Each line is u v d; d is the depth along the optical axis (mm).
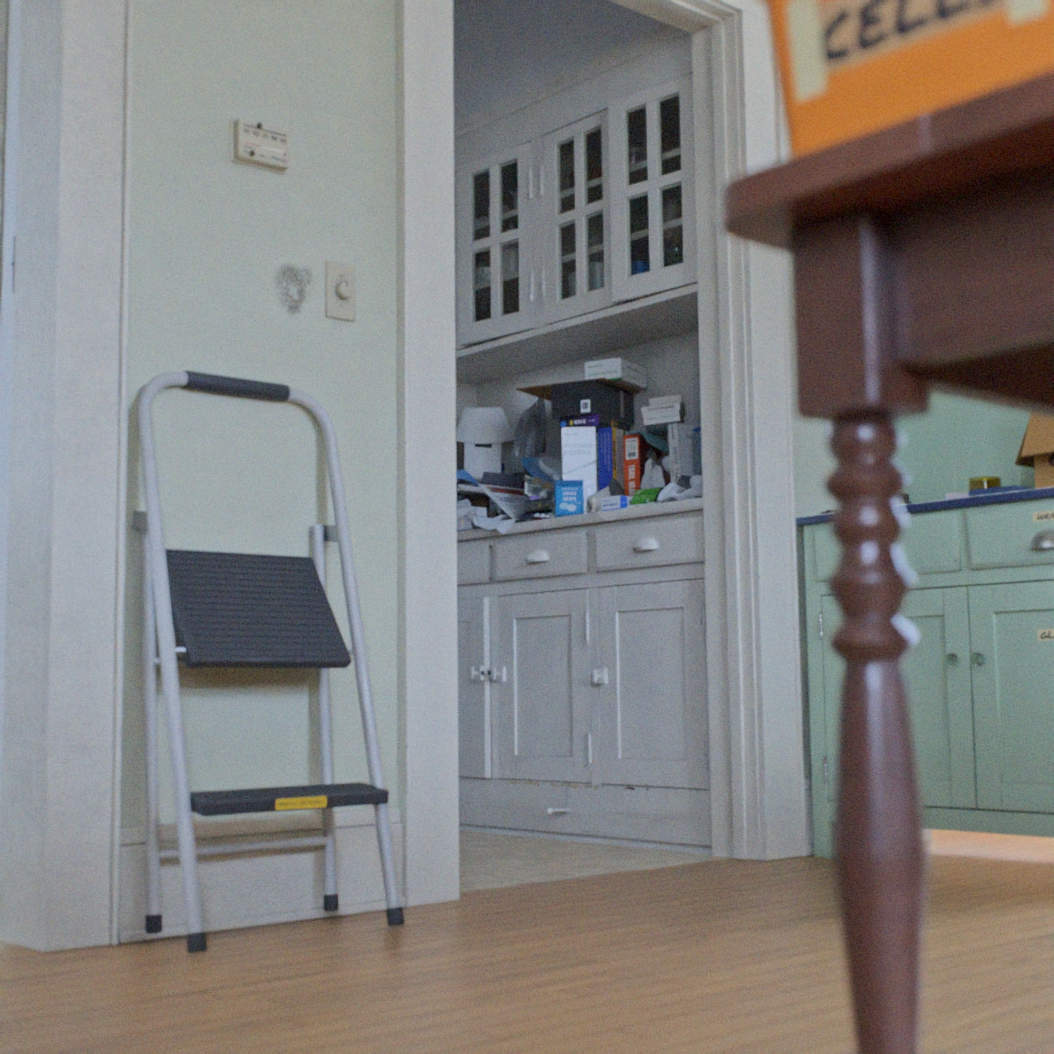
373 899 2897
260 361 2861
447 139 3190
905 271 1015
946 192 991
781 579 3781
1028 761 3325
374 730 2742
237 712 2761
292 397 2871
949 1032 1817
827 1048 1744
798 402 1047
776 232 1073
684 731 3928
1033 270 943
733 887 3171
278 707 2818
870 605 1010
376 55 3111
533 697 4377
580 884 3251
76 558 2562
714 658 3810
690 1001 2017
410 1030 1864
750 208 1023
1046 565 3314
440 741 3034
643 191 4132
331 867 2780
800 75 1039
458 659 4624
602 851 3913
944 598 3501
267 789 2587
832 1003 1993
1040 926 2608
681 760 3921
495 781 4467
